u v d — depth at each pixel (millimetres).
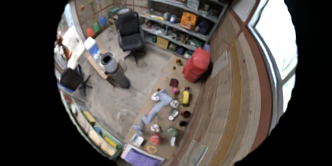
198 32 1800
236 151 93
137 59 2106
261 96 193
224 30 1087
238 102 318
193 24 1639
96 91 1261
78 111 434
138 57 2149
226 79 603
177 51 2302
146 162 317
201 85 1152
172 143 542
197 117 712
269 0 187
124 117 1185
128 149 431
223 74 692
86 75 1344
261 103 172
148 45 2472
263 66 250
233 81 464
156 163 344
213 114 507
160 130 691
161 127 719
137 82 1748
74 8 628
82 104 784
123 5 2244
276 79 146
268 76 203
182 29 1731
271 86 170
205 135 399
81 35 1470
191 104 964
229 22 956
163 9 1999
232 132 211
